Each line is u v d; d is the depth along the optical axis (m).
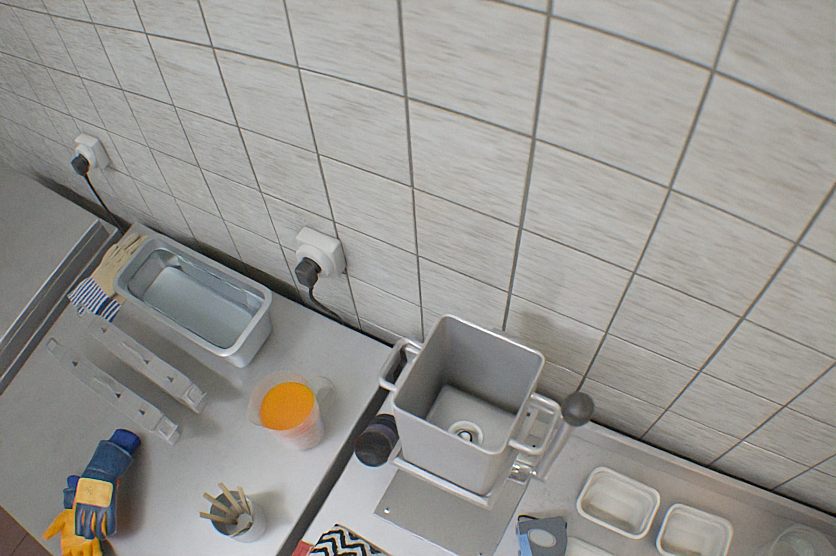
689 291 0.648
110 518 0.886
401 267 0.934
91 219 1.322
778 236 0.517
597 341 0.826
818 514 0.847
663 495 0.960
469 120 0.617
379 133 0.705
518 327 0.904
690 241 0.588
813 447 0.750
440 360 0.729
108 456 0.951
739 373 0.713
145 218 1.380
